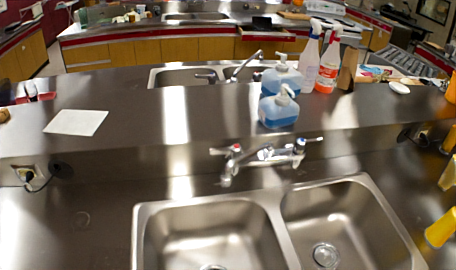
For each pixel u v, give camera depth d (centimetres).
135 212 67.4
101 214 65.7
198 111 84.6
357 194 83.7
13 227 55.8
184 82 153.7
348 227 86.7
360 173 84.9
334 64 92.8
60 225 60.4
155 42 257.1
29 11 363.4
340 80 105.7
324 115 87.8
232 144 76.1
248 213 77.6
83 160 67.9
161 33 252.2
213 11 303.8
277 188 78.2
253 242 80.3
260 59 117.6
